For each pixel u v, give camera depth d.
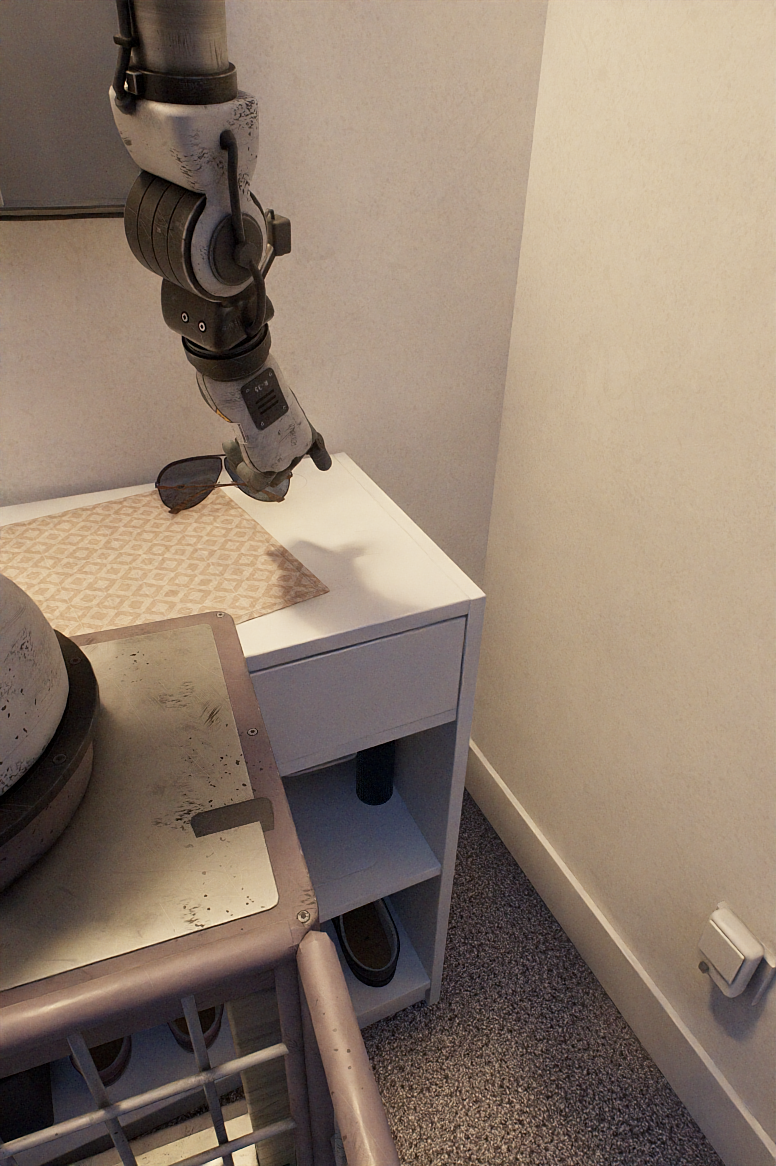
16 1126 0.839
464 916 1.199
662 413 0.765
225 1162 0.307
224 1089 0.969
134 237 0.466
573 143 0.799
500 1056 1.024
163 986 0.218
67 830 0.306
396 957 1.038
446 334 0.941
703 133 0.649
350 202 0.807
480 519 1.131
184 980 0.219
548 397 0.937
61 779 0.285
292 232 0.797
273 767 0.339
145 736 0.352
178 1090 0.254
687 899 0.898
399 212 0.835
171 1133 0.812
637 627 0.874
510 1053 1.028
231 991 0.275
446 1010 1.074
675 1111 0.973
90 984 0.216
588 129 0.774
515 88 0.820
